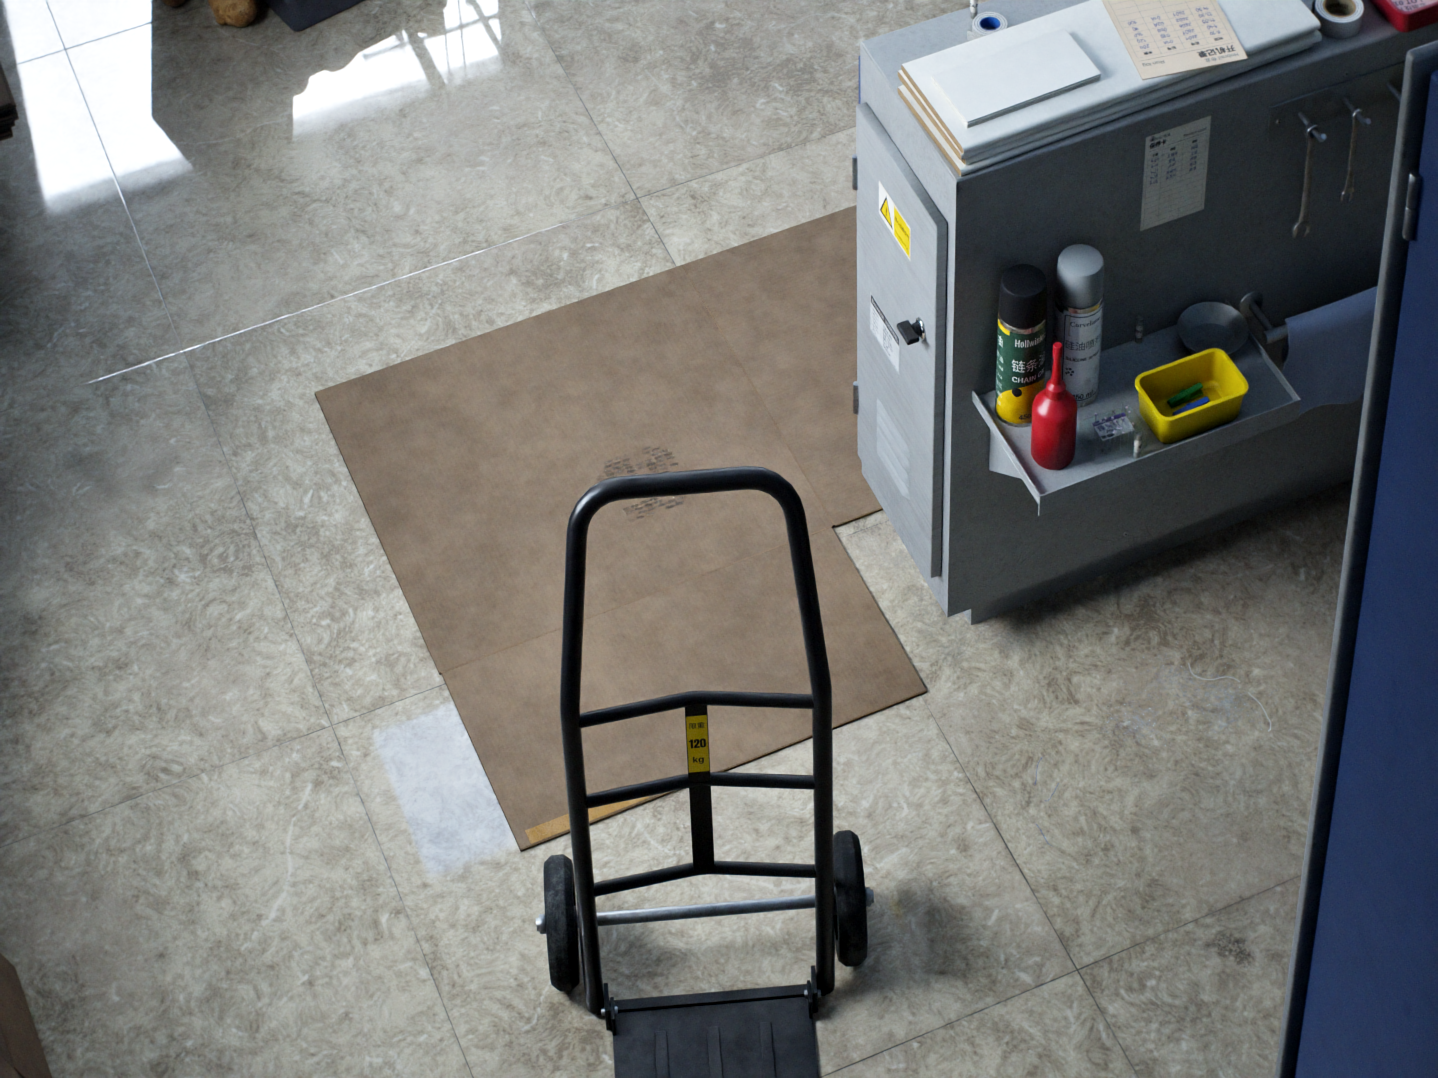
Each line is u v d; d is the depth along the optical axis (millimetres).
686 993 4185
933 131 4066
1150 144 4119
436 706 4535
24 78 5542
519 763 4452
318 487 4838
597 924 4056
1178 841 4323
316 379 4998
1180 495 4559
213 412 4957
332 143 5387
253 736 4510
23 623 4672
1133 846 4320
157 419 4951
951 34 4216
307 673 4586
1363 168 4315
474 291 5122
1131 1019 4130
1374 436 2319
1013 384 4174
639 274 5135
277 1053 4143
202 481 4856
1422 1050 2515
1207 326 4330
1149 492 4526
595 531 4747
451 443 4883
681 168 5308
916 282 4205
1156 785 4390
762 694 3830
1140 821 4349
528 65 5508
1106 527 4532
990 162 4027
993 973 4188
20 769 4483
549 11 5609
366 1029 4164
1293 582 4633
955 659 4558
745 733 4474
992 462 4336
